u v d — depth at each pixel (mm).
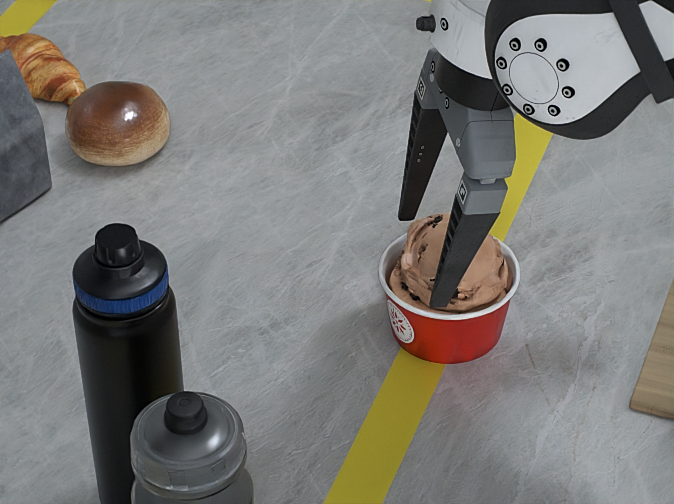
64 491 1184
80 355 1070
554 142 1489
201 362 1282
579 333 1303
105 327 1038
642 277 1352
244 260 1371
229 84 1561
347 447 1214
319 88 1555
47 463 1204
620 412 1238
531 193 1435
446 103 1140
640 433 1222
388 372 1272
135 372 1057
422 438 1220
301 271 1360
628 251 1376
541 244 1384
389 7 1659
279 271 1361
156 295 1034
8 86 1366
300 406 1245
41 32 1630
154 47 1608
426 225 1256
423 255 1240
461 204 1136
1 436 1225
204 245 1386
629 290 1340
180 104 1537
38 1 1672
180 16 1649
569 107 925
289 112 1527
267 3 1666
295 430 1227
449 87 1109
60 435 1225
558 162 1467
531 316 1318
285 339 1300
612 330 1305
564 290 1341
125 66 1584
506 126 1114
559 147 1484
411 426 1229
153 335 1045
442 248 1186
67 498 1179
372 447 1214
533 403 1246
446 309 1242
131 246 1022
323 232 1398
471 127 1108
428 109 1201
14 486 1188
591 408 1242
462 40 1061
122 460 1109
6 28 1635
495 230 1398
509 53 928
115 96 1446
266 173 1459
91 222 1410
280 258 1373
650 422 1231
